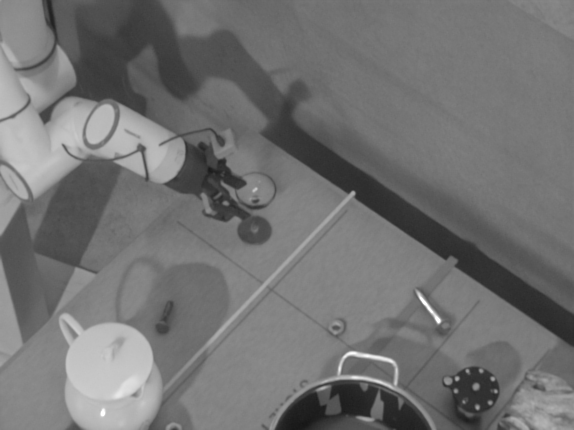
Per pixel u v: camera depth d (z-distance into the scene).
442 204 2.345
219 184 2.120
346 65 2.268
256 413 2.087
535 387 1.981
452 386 2.036
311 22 2.255
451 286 2.227
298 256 2.249
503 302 2.214
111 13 2.704
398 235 2.279
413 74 2.158
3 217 2.273
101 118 1.988
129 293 2.199
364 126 2.351
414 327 2.181
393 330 2.174
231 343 2.154
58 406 2.082
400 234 2.281
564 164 2.049
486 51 2.000
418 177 2.341
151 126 2.013
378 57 2.192
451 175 2.270
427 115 2.205
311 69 2.347
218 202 2.098
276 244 2.261
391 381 2.126
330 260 2.247
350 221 2.292
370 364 2.141
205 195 2.097
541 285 2.302
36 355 2.130
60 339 2.147
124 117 1.971
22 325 2.613
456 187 2.283
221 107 2.650
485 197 2.245
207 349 2.146
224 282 2.216
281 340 2.160
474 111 2.113
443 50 2.067
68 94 3.094
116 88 2.908
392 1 2.073
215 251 2.249
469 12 1.969
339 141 2.438
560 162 2.052
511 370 2.144
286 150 2.588
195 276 2.221
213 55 2.541
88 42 2.855
